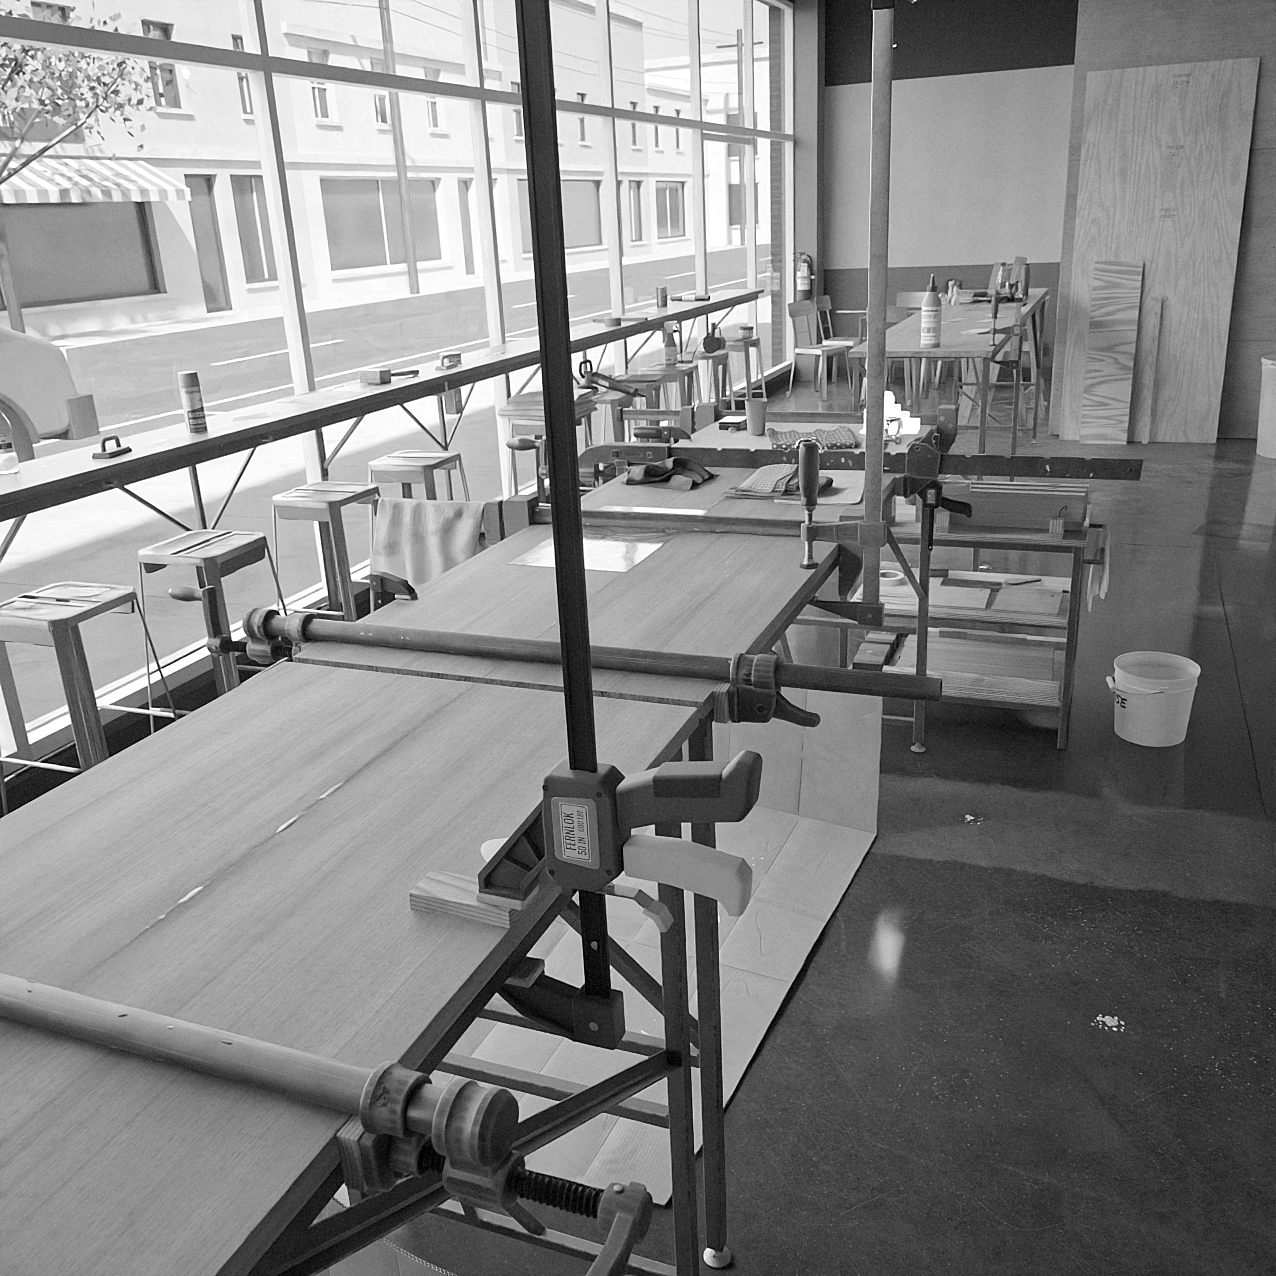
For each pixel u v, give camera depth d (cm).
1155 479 722.6
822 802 340.9
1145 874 308.0
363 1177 87.1
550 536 245.6
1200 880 304.1
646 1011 264.2
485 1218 198.5
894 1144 224.2
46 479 331.0
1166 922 287.4
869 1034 254.1
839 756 334.9
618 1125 231.3
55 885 121.9
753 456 298.3
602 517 250.7
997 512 365.5
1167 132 775.5
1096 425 829.9
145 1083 92.7
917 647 370.3
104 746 369.3
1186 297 797.2
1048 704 375.3
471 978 104.1
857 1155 222.0
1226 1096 231.7
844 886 308.4
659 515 245.3
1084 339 827.8
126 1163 84.7
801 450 207.9
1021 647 407.4
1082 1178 214.2
